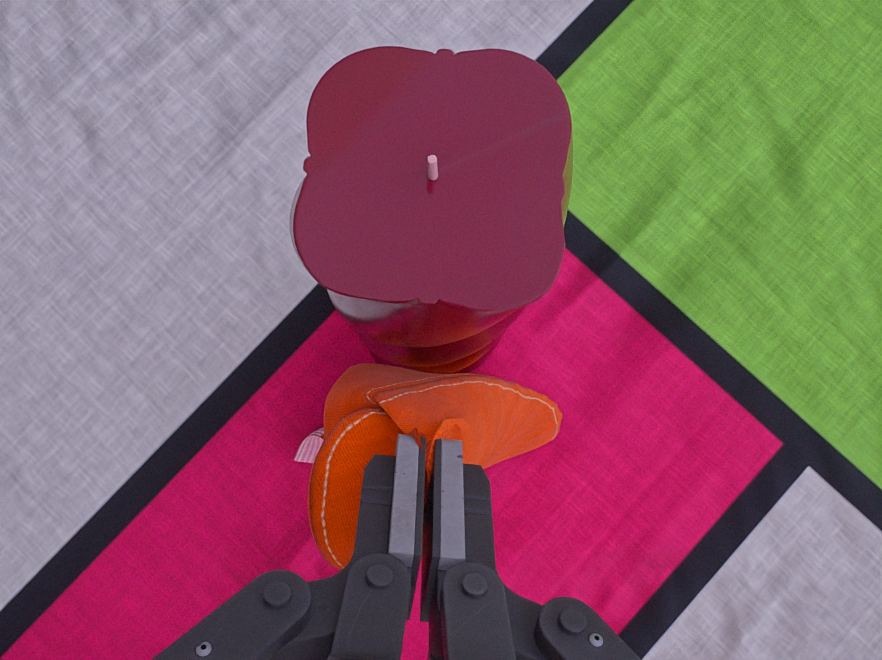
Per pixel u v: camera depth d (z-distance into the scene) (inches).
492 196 6.89
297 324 14.69
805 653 13.99
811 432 14.48
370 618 5.17
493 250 6.83
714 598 14.10
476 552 6.01
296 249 6.81
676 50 15.42
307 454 14.09
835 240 14.95
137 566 14.11
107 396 14.50
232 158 15.09
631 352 14.66
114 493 14.27
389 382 8.27
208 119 15.19
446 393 8.22
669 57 15.40
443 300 6.76
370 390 7.87
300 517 14.24
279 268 14.82
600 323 14.72
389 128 6.95
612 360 14.63
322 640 5.26
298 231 6.80
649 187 15.06
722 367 14.63
